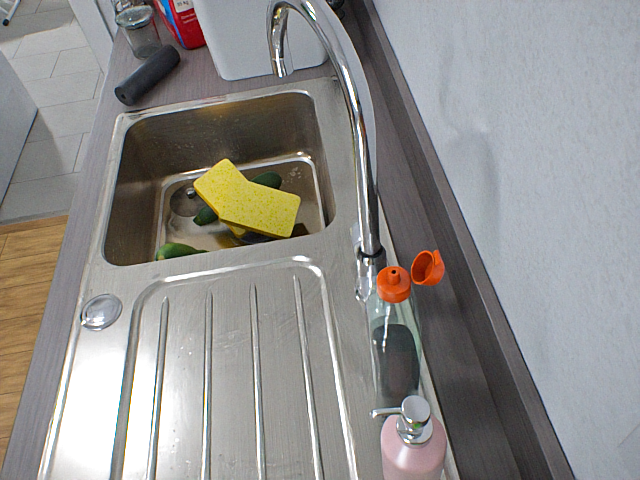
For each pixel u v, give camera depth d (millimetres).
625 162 308
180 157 1154
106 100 1128
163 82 1147
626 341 340
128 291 778
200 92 1104
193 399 663
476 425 594
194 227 1079
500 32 455
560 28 355
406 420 434
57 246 2147
